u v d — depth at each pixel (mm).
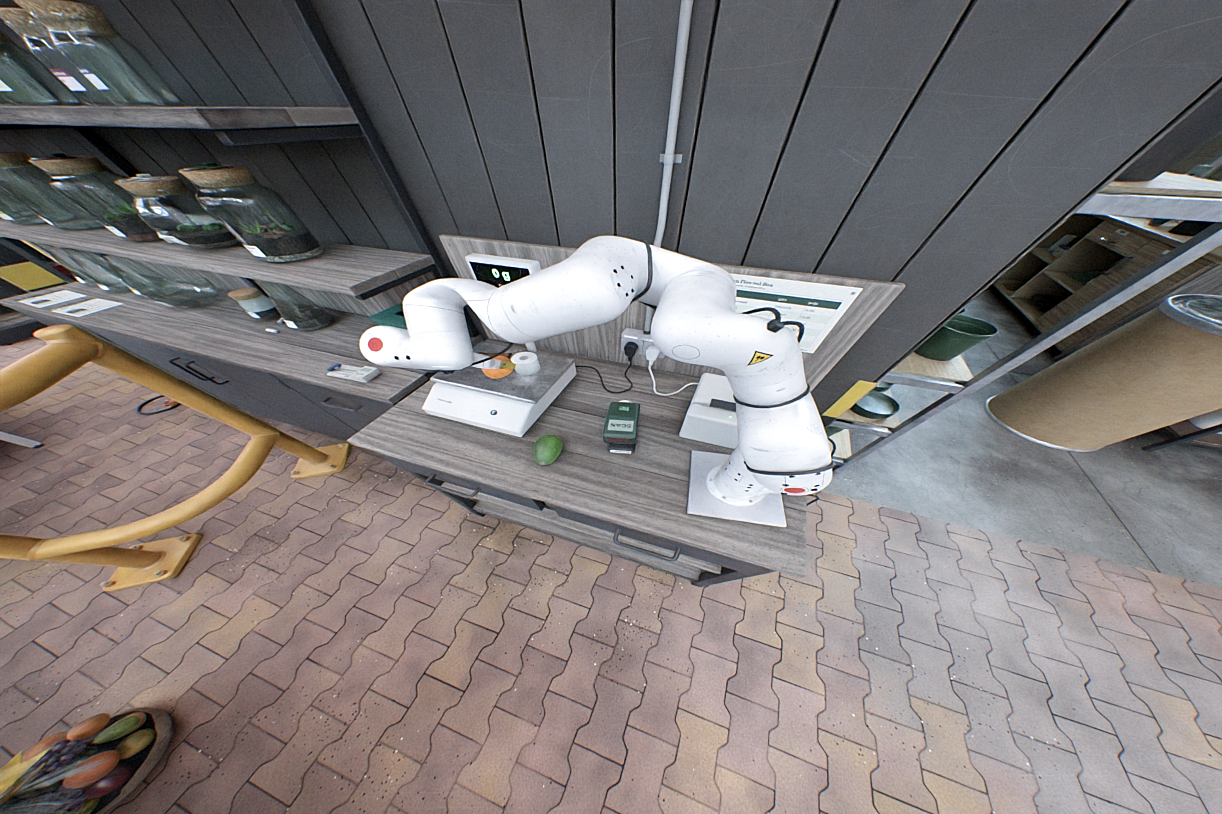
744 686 1076
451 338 433
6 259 2399
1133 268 2169
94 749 896
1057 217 491
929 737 990
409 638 1170
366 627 1195
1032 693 1065
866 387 869
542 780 924
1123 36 357
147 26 648
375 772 935
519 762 950
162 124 510
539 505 800
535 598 1267
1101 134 416
